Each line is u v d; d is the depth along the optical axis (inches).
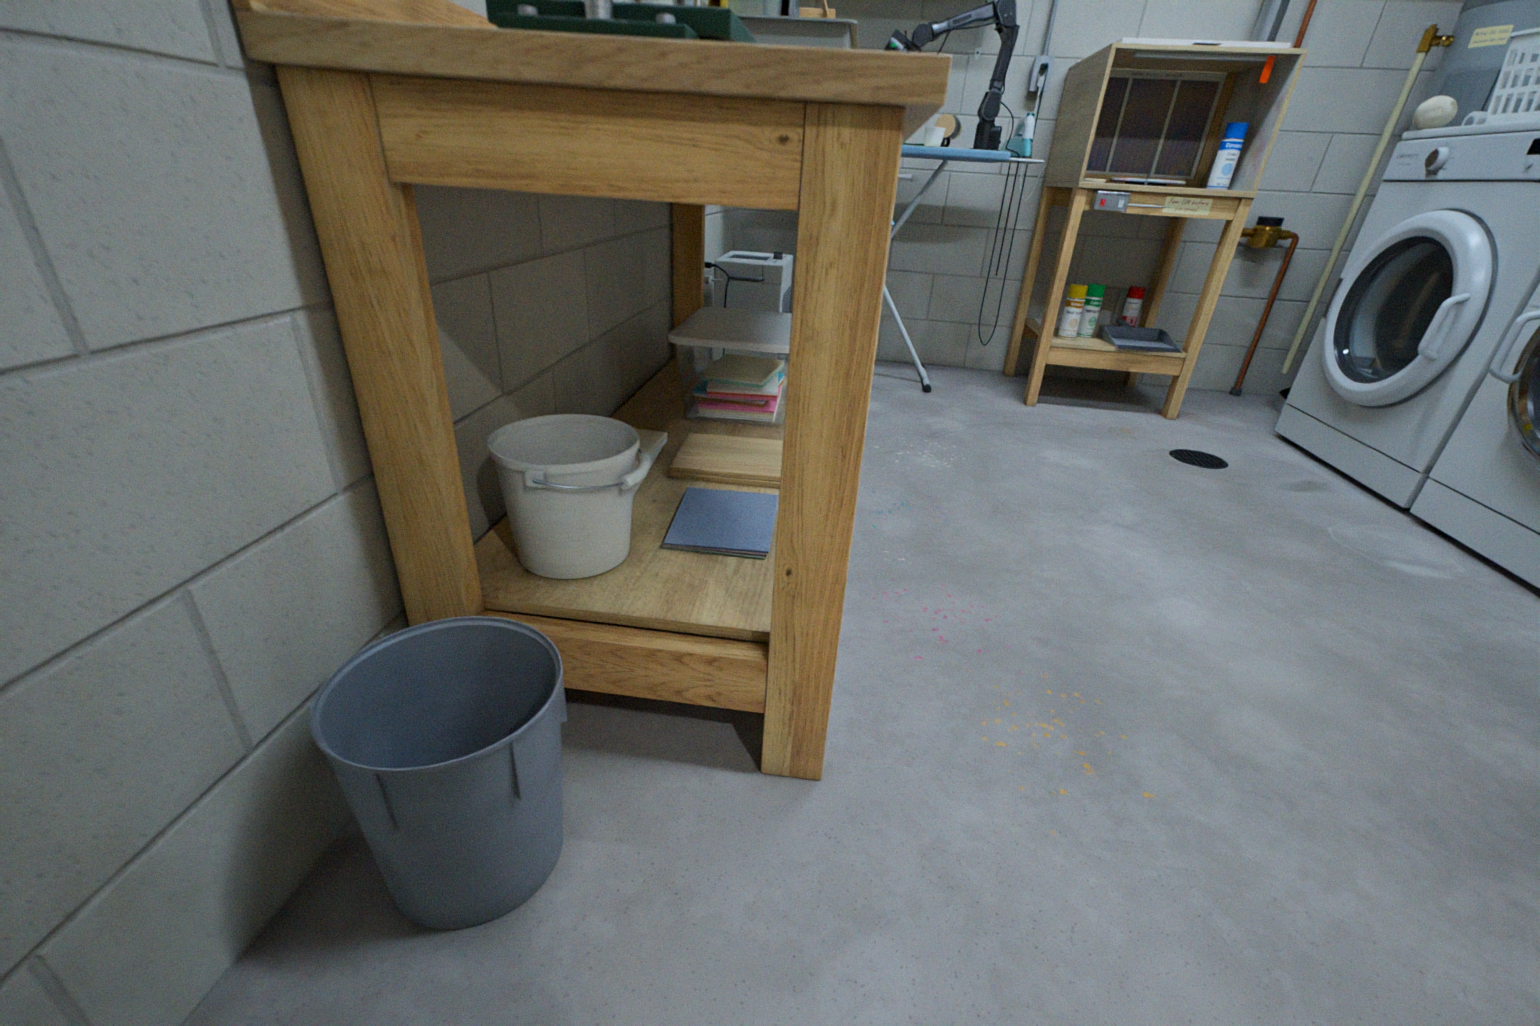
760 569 41.87
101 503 21.16
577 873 32.61
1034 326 113.23
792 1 81.39
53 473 19.84
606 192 25.80
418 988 27.80
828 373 27.88
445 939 29.55
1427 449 74.95
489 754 25.66
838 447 29.29
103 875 22.58
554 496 36.41
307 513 29.29
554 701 28.73
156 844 24.25
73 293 19.86
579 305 56.05
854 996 28.48
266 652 27.94
